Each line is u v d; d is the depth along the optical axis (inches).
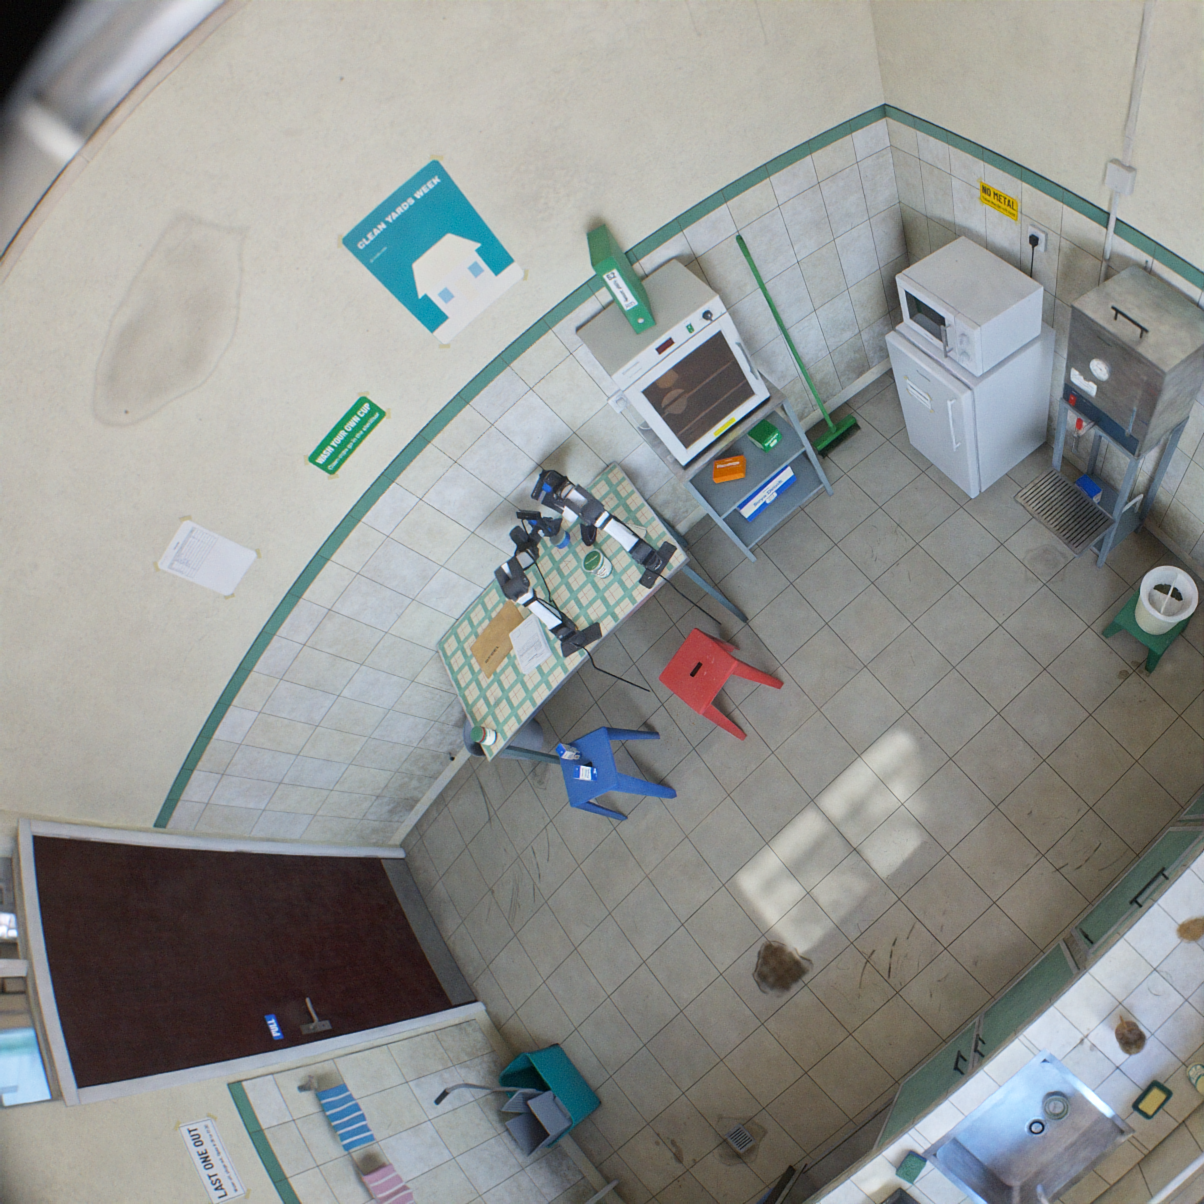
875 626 113.72
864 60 64.26
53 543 21.02
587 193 54.70
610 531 75.41
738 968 98.69
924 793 106.36
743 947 99.63
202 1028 38.21
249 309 31.11
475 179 42.83
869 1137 88.76
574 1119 81.22
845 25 57.62
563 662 82.19
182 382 28.47
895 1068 94.71
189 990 39.30
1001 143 66.32
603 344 66.57
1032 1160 69.32
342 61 22.67
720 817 105.23
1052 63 50.71
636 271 68.61
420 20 25.36
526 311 60.49
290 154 24.93
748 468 102.07
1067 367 75.87
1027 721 109.32
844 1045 95.63
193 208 19.93
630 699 110.59
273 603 52.75
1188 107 45.63
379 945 80.56
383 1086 61.42
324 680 66.60
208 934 47.18
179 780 47.75
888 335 91.16
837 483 121.28
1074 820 105.11
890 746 108.36
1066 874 102.90
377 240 38.72
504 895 100.71
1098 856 103.59
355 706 74.72
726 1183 88.23
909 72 64.42
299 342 38.32
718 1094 92.74
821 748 108.29
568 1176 80.43
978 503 119.77
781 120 64.95
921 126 72.27
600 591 84.91
